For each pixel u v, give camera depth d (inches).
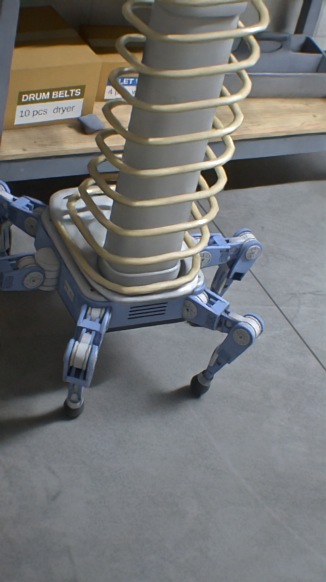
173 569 96.44
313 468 108.13
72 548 96.09
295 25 154.15
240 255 115.45
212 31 91.10
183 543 98.67
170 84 92.83
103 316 103.59
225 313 107.11
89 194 109.08
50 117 124.13
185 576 96.14
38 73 120.00
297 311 125.14
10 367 110.52
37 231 110.79
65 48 123.58
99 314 103.09
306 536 101.82
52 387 109.59
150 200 97.33
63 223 108.75
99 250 101.20
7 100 120.17
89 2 138.95
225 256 114.58
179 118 95.08
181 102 94.16
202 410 111.09
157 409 110.04
